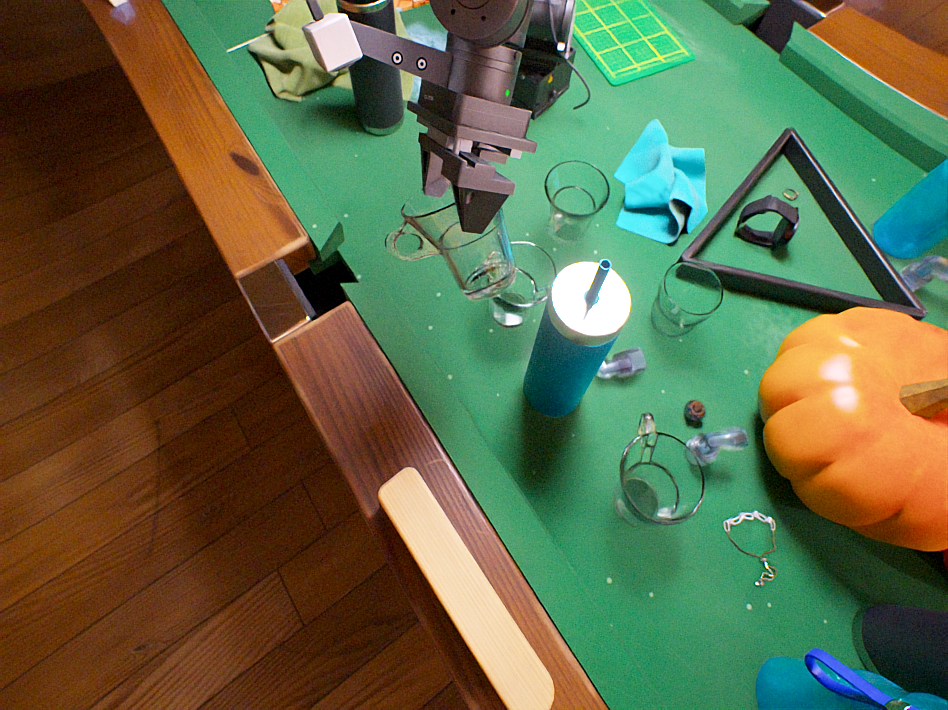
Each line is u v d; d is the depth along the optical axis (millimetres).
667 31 947
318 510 1328
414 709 1159
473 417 635
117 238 1646
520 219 763
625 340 687
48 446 1369
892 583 575
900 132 829
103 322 1523
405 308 694
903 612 514
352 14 653
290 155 745
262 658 1188
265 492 1342
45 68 1939
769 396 578
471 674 490
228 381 1462
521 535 544
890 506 491
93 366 1465
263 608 1231
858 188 813
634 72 897
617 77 890
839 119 876
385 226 749
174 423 1407
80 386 1439
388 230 746
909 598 571
